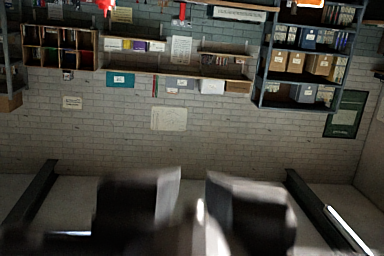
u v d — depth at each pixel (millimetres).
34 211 3035
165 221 128
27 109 3440
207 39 3418
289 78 3573
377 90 3878
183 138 3784
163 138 3751
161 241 116
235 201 152
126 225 141
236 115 3768
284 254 144
